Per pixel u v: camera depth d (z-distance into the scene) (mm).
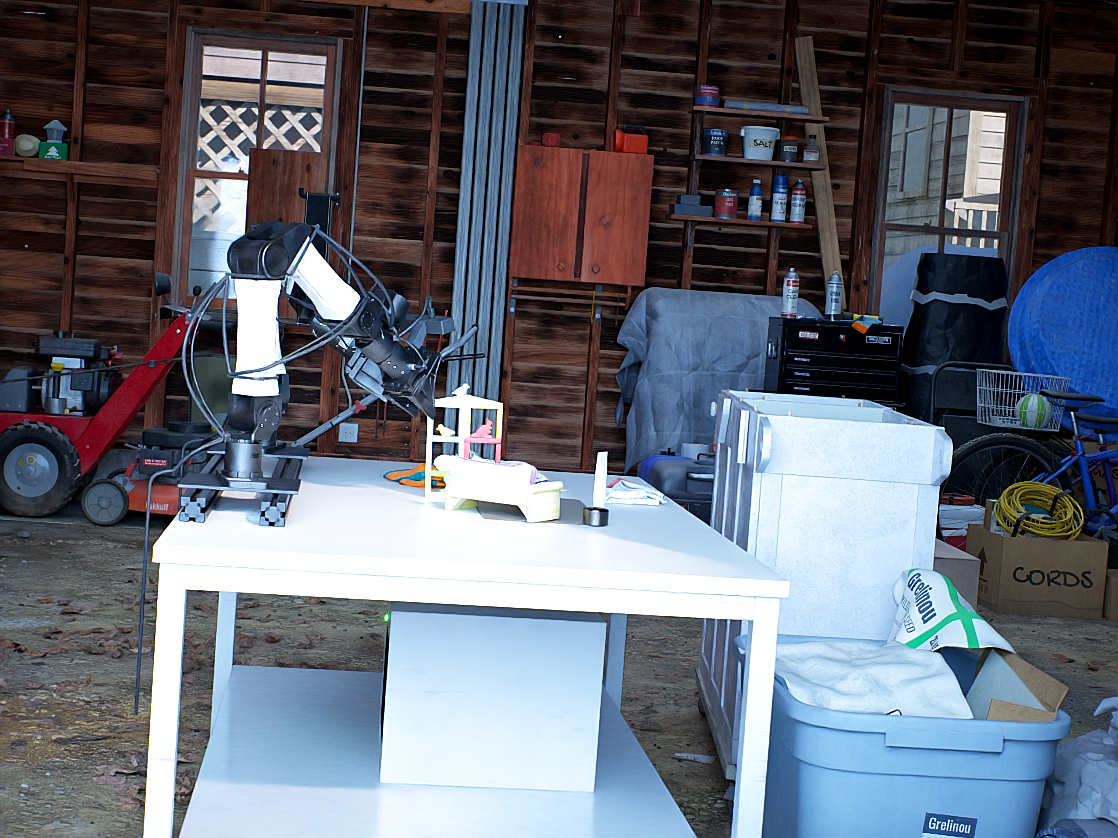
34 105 9052
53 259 9106
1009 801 3355
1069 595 7704
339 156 9108
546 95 9275
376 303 3568
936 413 9075
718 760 4853
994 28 9456
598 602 2930
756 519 4245
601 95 9298
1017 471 8671
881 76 9325
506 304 9271
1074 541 7693
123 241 9130
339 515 3365
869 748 3315
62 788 4163
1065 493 7910
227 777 3448
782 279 9440
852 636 4265
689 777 4658
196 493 3244
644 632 6633
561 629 3500
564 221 9005
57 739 4570
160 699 2874
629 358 9114
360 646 6019
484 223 9111
